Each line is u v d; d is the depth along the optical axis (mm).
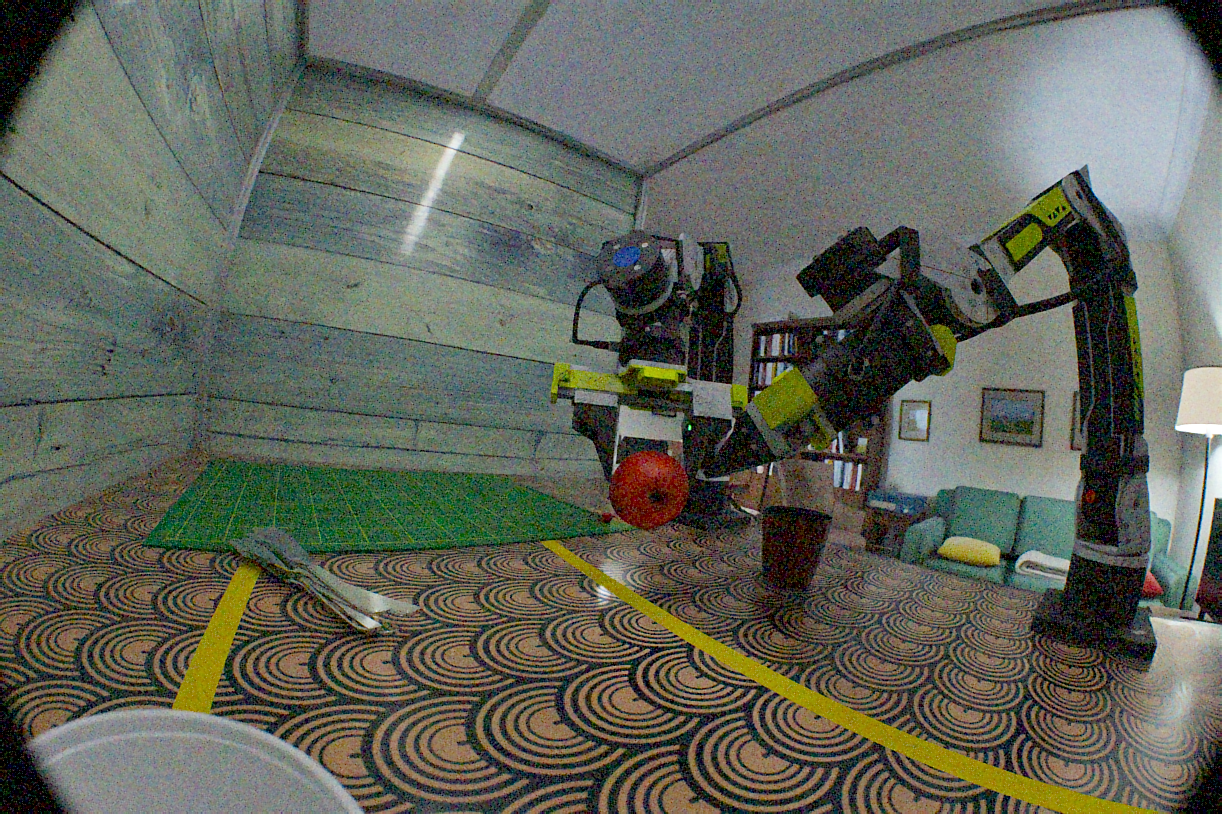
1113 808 55
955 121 1512
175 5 146
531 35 1536
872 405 270
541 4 549
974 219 2307
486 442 950
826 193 2615
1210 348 835
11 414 106
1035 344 2174
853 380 267
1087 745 105
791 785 143
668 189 2986
